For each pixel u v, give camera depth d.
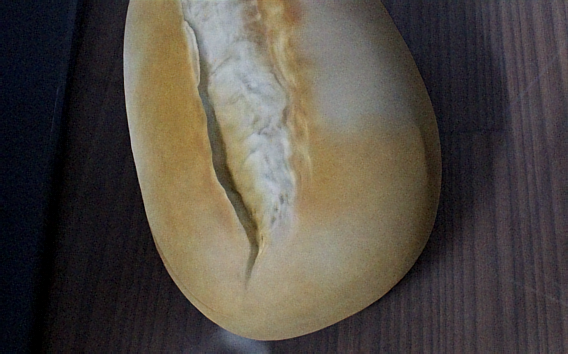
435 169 0.218
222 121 0.216
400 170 0.207
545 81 0.263
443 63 0.274
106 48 0.307
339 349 0.228
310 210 0.200
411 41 0.282
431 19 0.285
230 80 0.217
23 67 0.299
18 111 0.288
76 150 0.284
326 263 0.200
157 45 0.235
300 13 0.223
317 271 0.201
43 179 0.270
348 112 0.208
